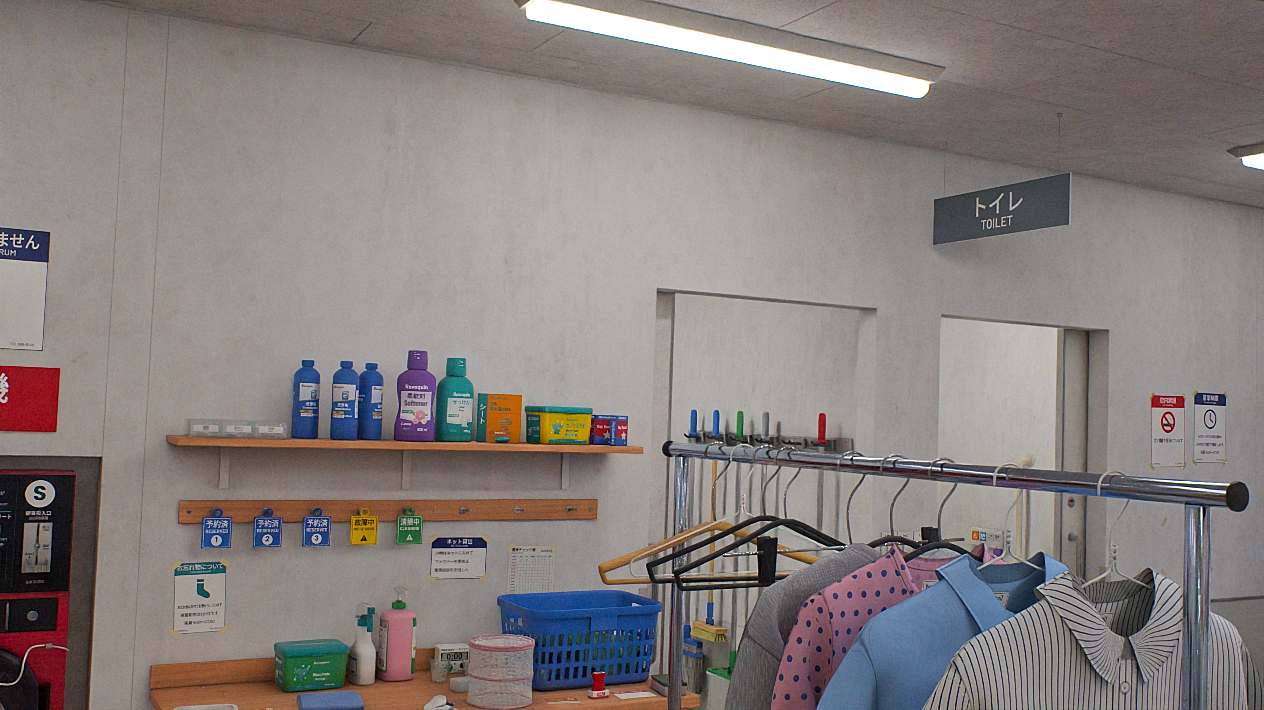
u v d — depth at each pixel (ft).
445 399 10.917
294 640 10.624
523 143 11.818
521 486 11.704
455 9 9.965
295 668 10.057
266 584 10.523
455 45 10.958
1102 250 15.728
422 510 11.169
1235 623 16.808
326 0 9.848
